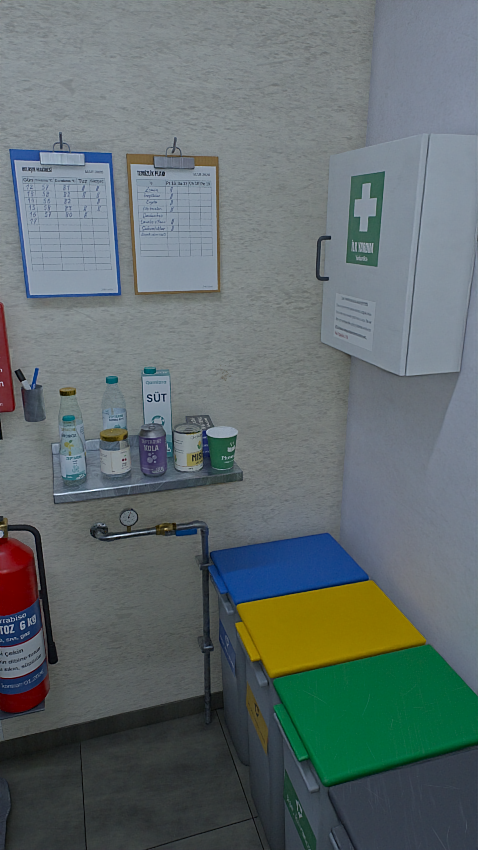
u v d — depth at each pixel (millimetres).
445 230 1178
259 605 1570
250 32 1422
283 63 1465
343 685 1302
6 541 1540
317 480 1878
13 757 1865
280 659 1377
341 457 1877
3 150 1352
